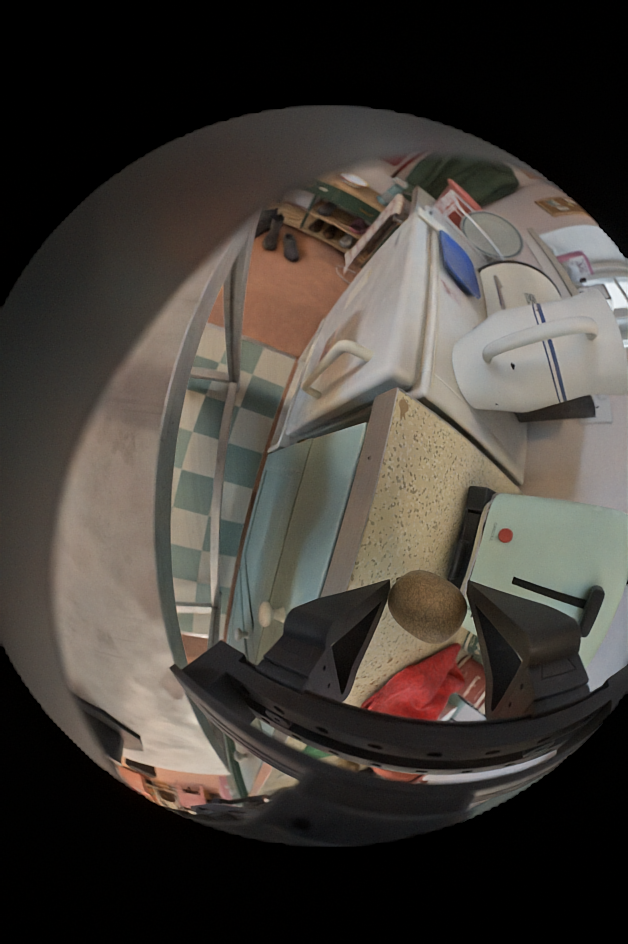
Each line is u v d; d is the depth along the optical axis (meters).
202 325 0.169
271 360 0.944
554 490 0.307
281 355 0.963
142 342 0.116
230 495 0.909
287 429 0.584
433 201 0.332
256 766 0.164
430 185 0.428
